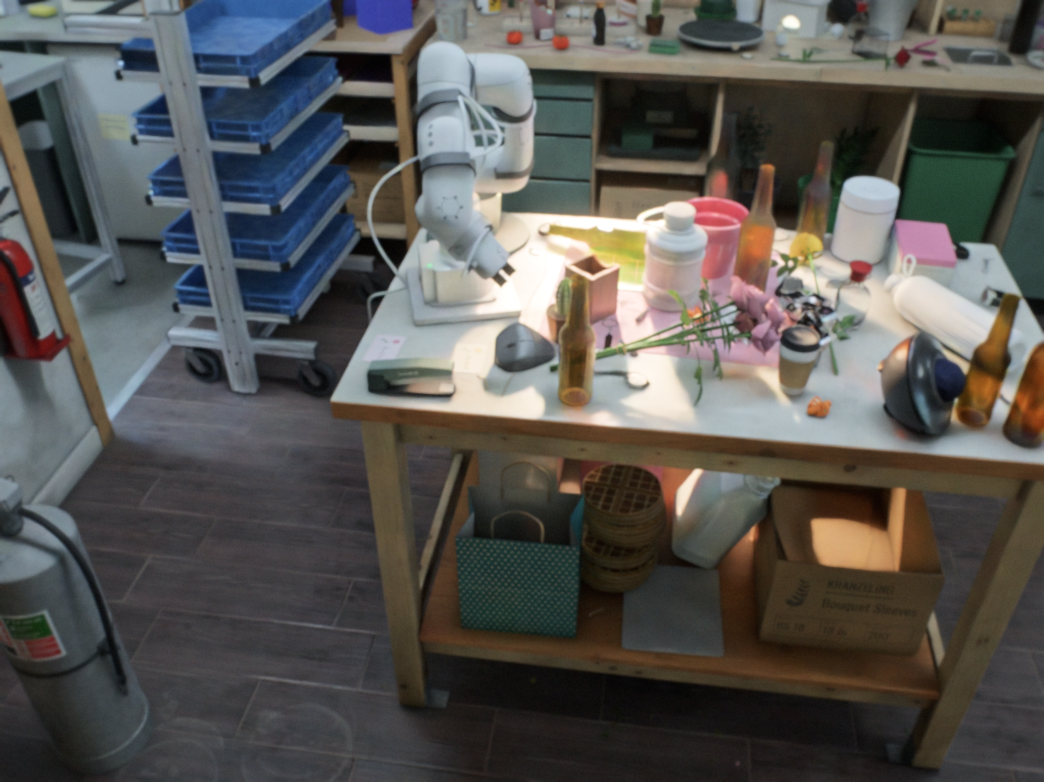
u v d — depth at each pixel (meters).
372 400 1.571
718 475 2.018
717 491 1.988
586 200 3.397
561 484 2.343
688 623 1.982
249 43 2.736
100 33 2.419
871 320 1.770
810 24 3.208
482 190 1.690
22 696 2.129
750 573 2.099
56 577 1.678
